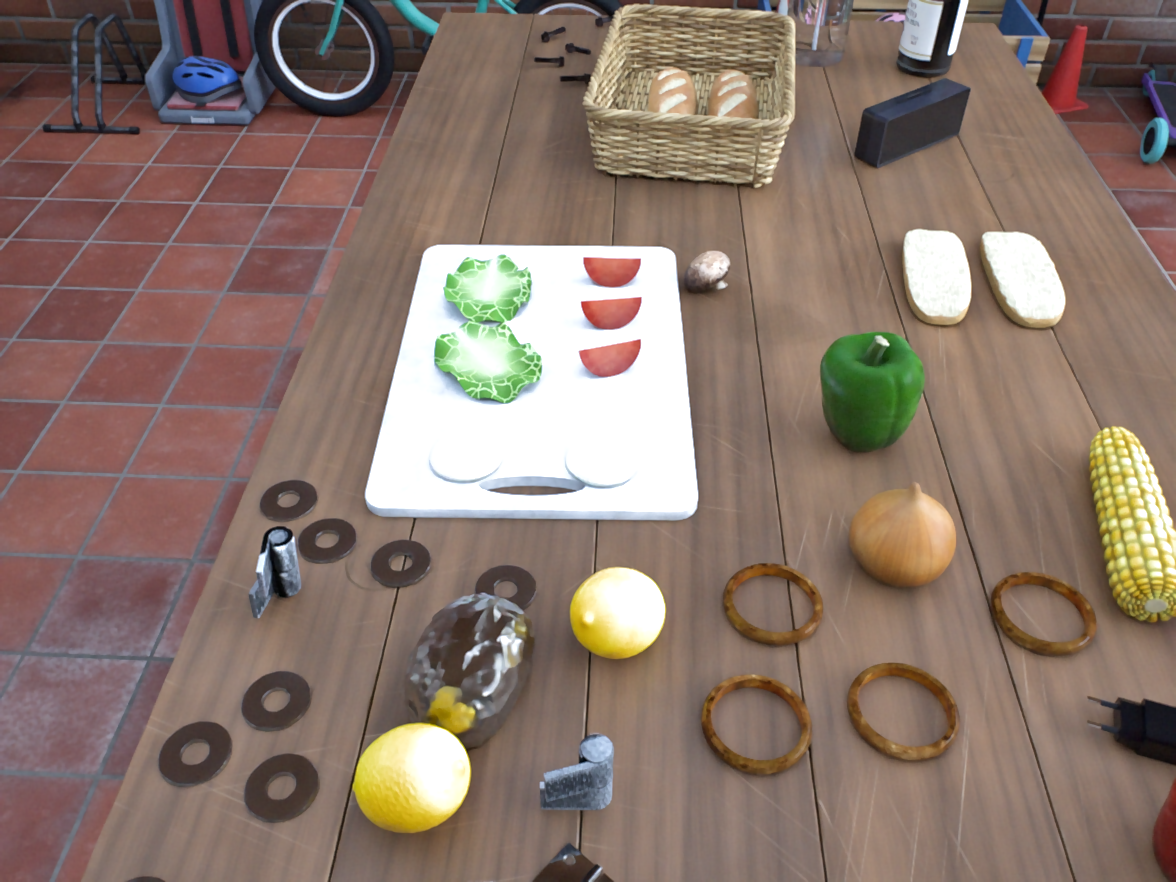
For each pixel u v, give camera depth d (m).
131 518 1.804
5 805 1.403
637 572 0.675
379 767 0.563
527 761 0.631
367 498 0.784
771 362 0.928
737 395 0.893
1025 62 2.653
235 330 2.219
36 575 1.706
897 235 1.092
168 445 1.945
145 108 3.044
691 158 1.145
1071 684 0.673
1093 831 0.598
